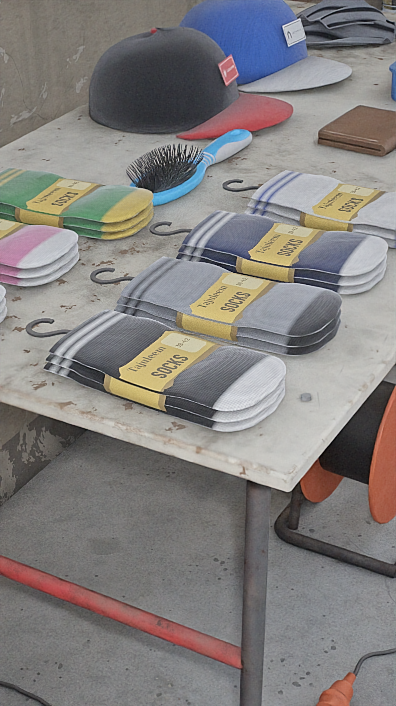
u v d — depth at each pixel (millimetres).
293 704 1642
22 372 1002
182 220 1256
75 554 1926
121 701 1655
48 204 1240
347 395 959
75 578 1876
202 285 1072
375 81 1634
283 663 1709
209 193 1316
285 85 1593
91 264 1173
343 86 1619
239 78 1617
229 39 1605
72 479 2099
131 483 2085
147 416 940
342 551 1887
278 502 2029
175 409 936
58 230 1177
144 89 1455
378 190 1254
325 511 2004
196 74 1457
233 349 973
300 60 1644
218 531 1967
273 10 1615
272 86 1596
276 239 1154
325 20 1774
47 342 1044
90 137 1475
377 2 2974
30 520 2004
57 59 1884
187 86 1454
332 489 1983
